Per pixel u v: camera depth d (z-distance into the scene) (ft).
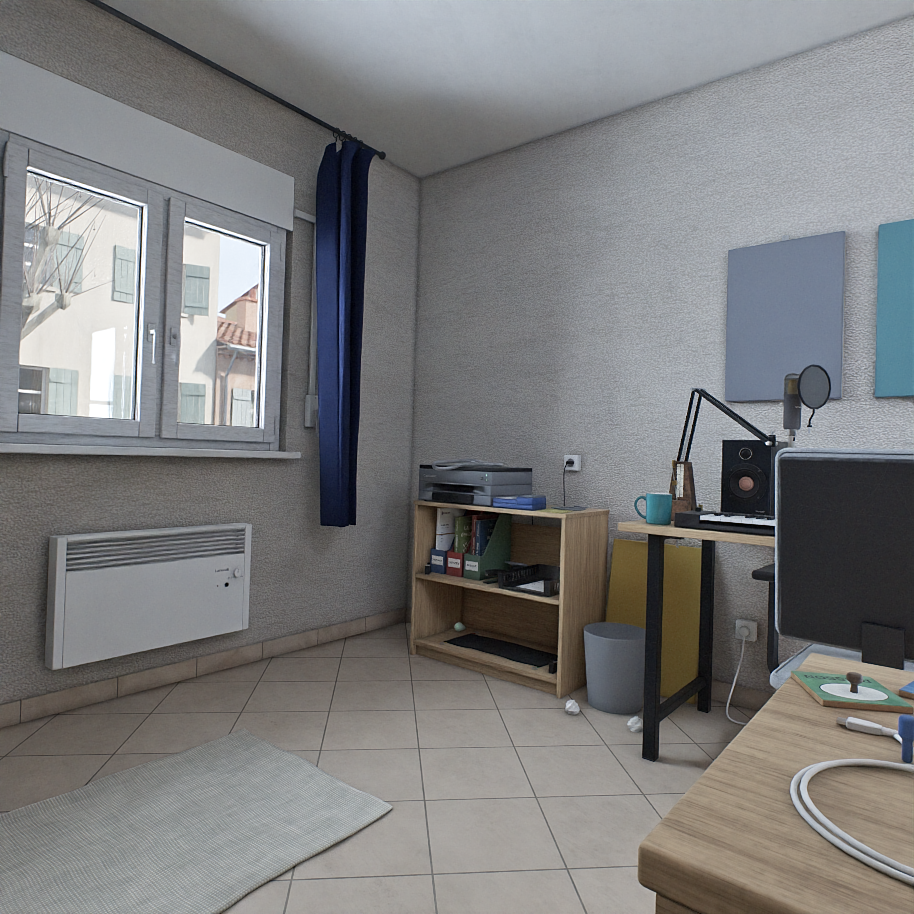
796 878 0.999
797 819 1.166
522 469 9.667
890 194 7.351
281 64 8.561
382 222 11.215
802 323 7.770
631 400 9.234
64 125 7.304
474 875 4.710
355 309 9.529
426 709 7.753
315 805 5.550
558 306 10.032
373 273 11.068
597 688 7.893
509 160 10.698
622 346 9.345
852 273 7.563
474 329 11.055
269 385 9.428
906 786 1.300
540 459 10.155
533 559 9.971
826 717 1.646
